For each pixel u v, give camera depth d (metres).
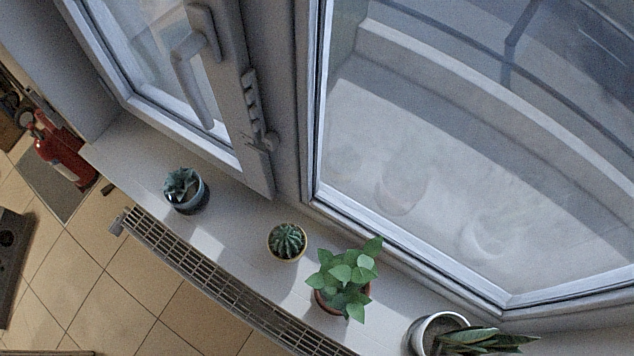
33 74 0.456
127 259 1.532
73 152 1.093
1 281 1.300
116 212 1.617
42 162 1.679
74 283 1.444
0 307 1.262
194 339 1.433
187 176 0.613
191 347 1.417
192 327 1.452
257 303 0.804
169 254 0.841
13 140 1.681
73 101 0.598
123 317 1.422
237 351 1.436
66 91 0.563
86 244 1.530
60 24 0.450
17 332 1.279
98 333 1.372
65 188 1.633
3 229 1.345
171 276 1.530
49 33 0.438
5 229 1.356
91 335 1.361
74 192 1.631
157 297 1.483
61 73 0.524
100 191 1.621
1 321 1.235
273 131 0.446
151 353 1.379
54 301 1.388
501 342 0.375
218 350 1.428
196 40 0.263
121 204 1.637
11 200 1.556
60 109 0.573
